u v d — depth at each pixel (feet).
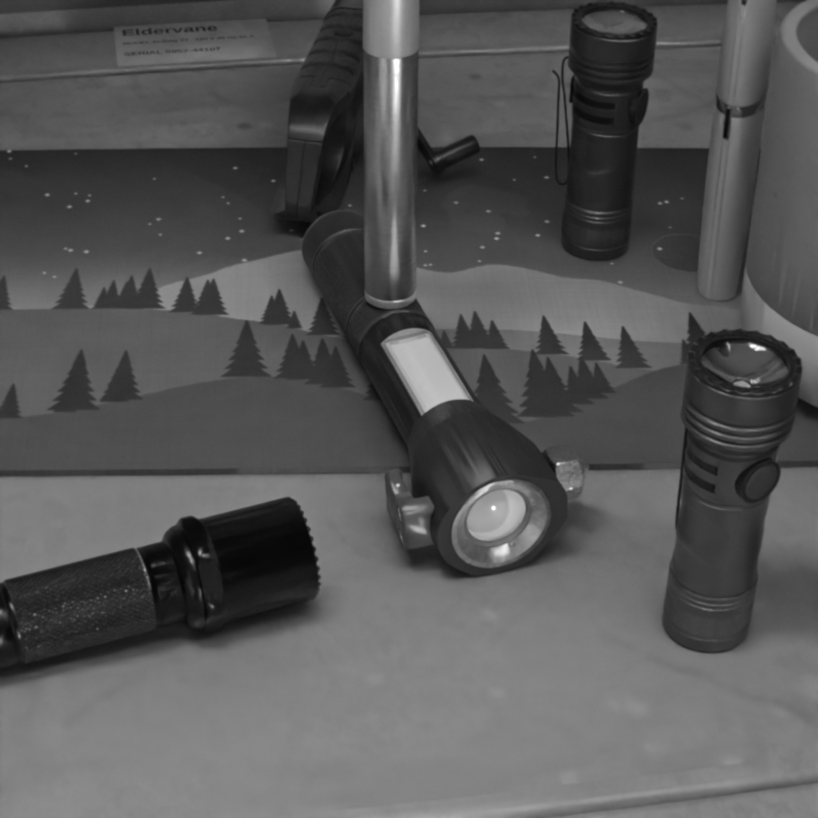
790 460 2.227
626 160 2.497
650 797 1.815
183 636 1.968
